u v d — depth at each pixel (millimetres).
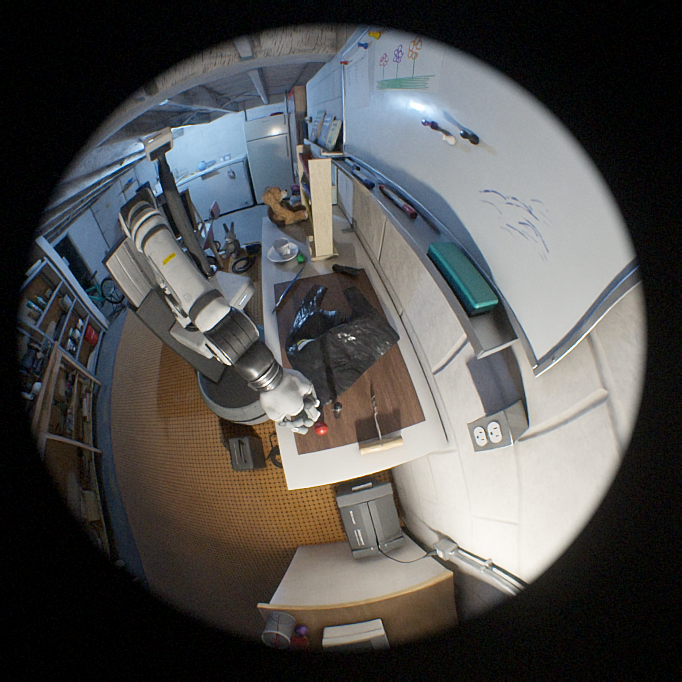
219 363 1012
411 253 466
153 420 1135
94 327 1424
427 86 102
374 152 418
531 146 54
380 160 410
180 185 1806
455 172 213
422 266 436
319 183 493
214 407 993
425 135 217
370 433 455
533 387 188
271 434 1153
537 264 143
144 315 509
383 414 476
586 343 86
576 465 64
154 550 437
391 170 386
